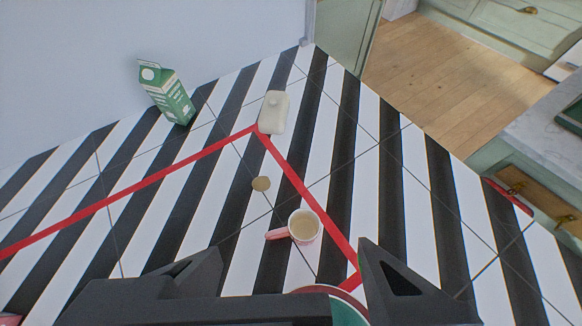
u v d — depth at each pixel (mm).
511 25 1970
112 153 689
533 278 477
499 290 469
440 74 2054
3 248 553
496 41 2151
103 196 615
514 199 760
